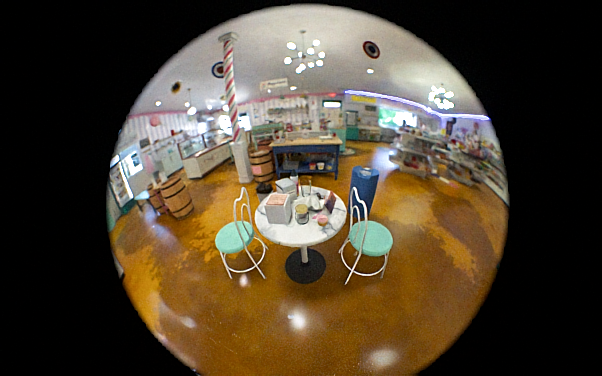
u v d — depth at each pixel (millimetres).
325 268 1320
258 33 1364
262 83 3640
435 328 618
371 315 903
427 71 1937
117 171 1685
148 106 2205
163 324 605
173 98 2878
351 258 1407
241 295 1087
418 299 913
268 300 1068
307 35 1632
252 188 2787
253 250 1534
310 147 2537
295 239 719
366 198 1707
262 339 777
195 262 1335
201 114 5837
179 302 888
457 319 563
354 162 3872
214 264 1345
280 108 6577
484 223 1451
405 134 3001
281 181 943
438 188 2597
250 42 1626
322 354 685
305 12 836
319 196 1030
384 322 829
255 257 1454
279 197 799
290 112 6692
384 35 1208
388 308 923
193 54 1248
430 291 936
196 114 5641
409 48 1324
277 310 995
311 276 1244
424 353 466
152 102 2165
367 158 4222
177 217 1955
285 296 1104
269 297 1092
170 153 4182
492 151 2206
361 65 2849
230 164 4323
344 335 799
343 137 4371
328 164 2847
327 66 3172
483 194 2347
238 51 1860
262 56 2355
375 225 1135
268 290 1148
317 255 1442
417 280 1074
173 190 1720
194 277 1171
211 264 1340
